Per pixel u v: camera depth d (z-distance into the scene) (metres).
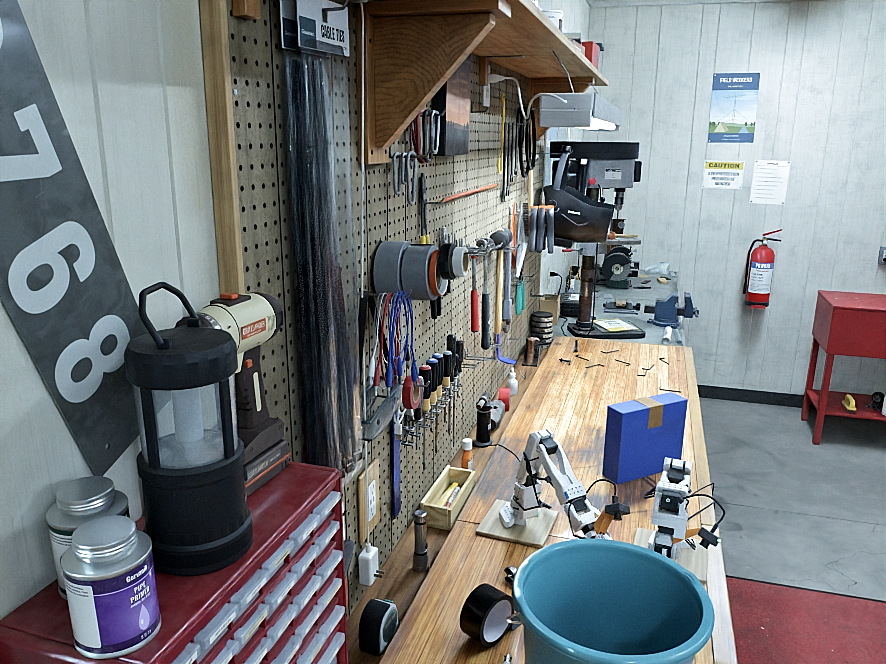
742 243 4.640
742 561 3.044
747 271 4.569
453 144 1.609
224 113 0.819
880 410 4.182
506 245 2.176
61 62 0.620
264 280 0.937
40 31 0.596
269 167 0.924
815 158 4.386
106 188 0.688
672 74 4.506
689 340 4.902
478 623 1.194
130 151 0.713
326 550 0.880
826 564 3.022
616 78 4.611
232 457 0.664
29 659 0.573
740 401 4.899
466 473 1.831
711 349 4.873
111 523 0.573
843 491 3.653
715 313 4.804
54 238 0.625
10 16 0.562
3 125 0.565
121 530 0.563
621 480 1.811
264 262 0.933
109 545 0.544
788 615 2.687
